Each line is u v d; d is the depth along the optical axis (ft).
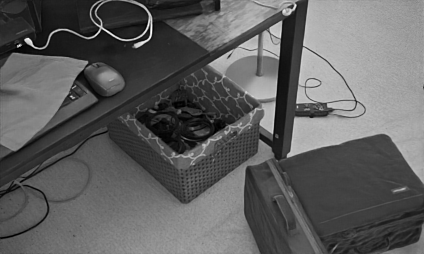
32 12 4.967
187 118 7.364
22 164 4.151
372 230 5.779
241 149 6.942
